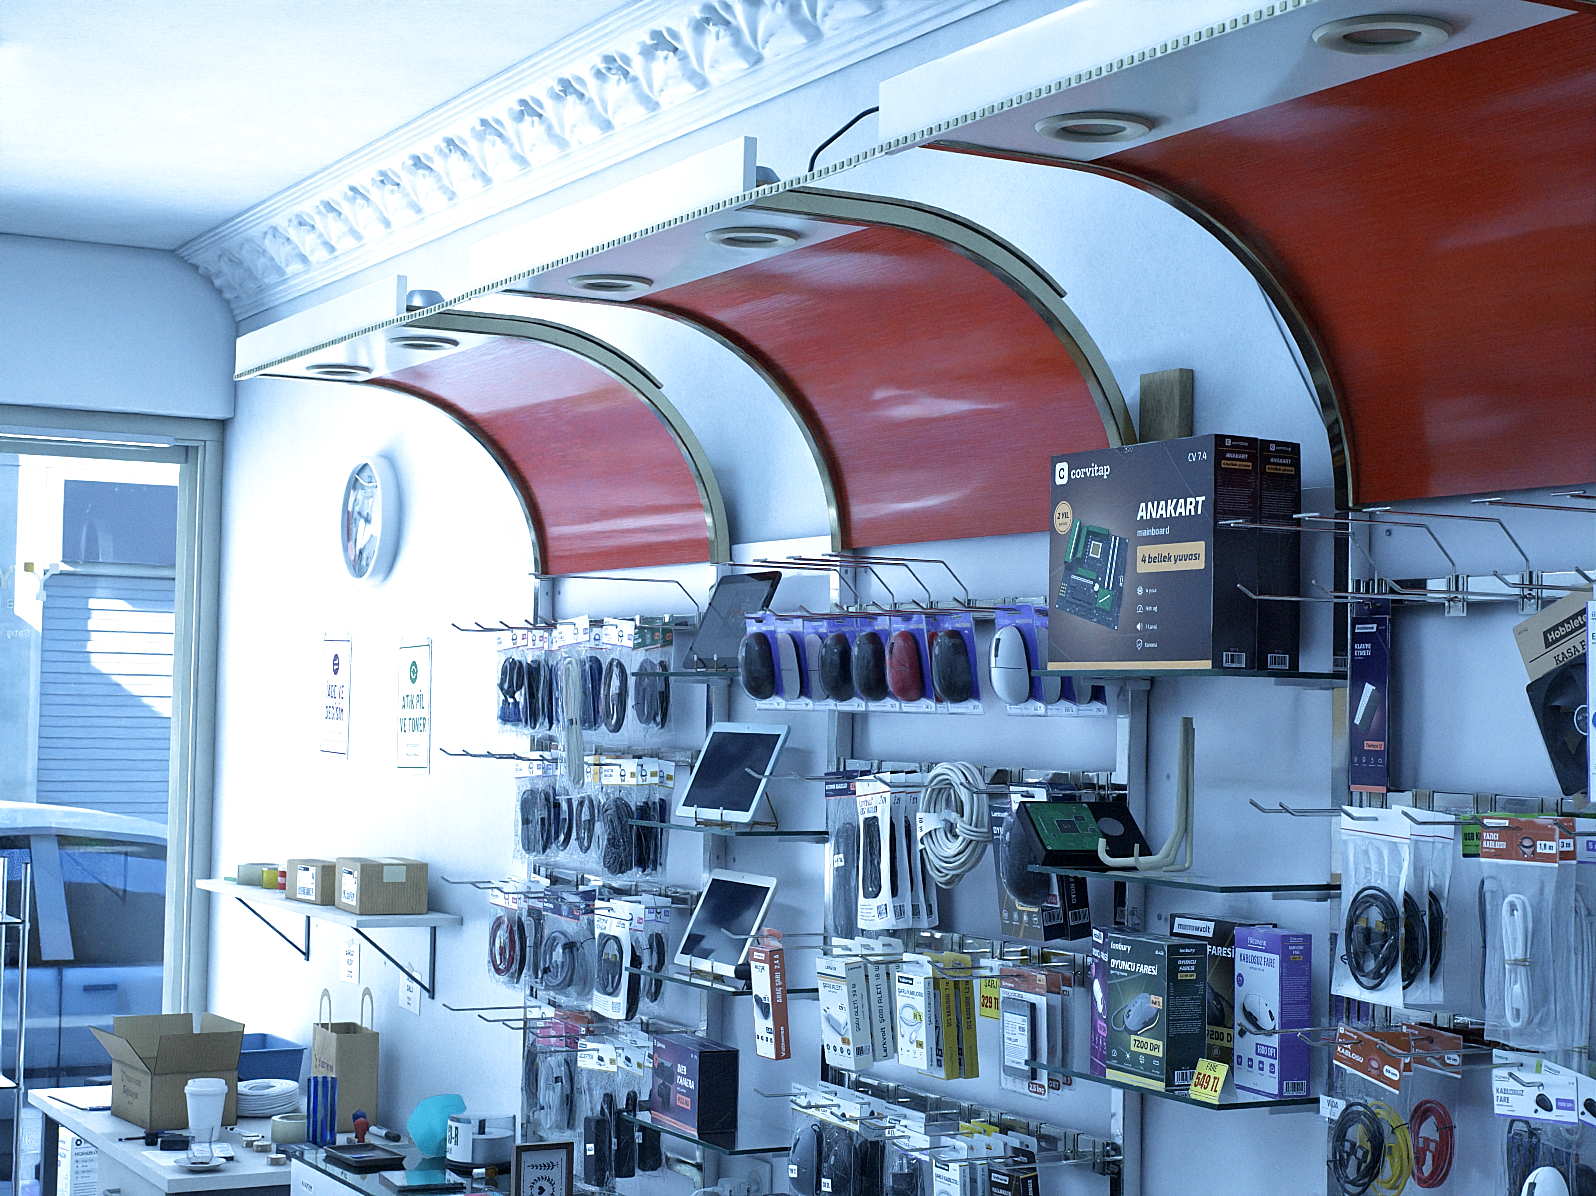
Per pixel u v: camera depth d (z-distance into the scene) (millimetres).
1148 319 3387
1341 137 2594
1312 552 3049
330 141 5577
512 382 4609
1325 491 3033
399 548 5866
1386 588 2899
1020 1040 3334
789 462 4243
